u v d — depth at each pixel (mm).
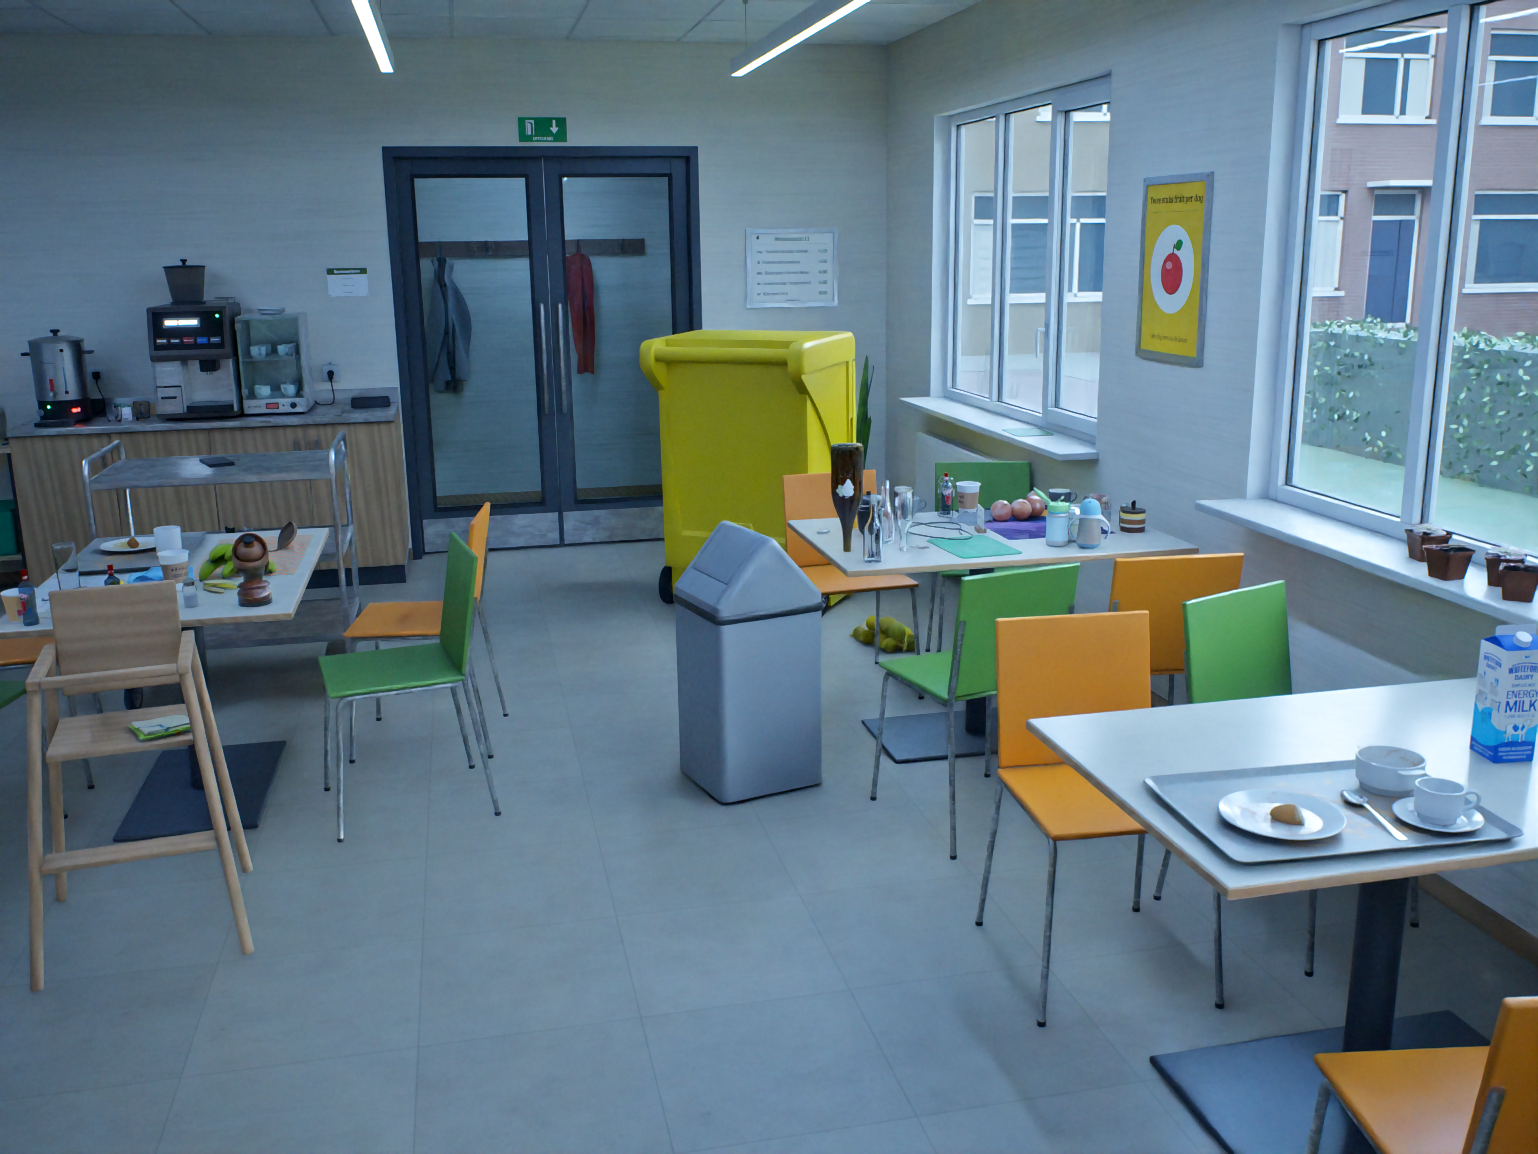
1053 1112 2780
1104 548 4472
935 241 7169
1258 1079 2847
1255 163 4247
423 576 7355
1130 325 5112
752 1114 2788
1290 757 2667
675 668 5711
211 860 3977
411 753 4797
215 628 5449
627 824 4188
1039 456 6008
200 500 6836
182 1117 2799
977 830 4111
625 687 5476
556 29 6928
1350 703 2968
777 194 7726
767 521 6369
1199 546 4729
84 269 7038
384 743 4896
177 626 3568
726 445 6356
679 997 3225
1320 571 4058
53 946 3495
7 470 7178
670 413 6431
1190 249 4640
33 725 3208
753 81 7555
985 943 3451
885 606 6627
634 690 5438
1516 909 3359
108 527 6770
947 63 6787
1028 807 3143
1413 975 3270
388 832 4153
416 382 7630
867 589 5130
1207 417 4623
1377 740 2749
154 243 7082
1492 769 2592
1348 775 2559
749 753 4297
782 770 4368
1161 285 4848
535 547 8018
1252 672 3609
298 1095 2868
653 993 3243
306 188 7182
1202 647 3502
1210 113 4478
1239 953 3384
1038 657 3354
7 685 4115
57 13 6202
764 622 4223
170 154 7003
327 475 5178
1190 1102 2777
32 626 3722
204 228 7118
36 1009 3204
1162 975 3289
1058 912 3604
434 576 7351
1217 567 3989
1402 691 3040
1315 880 2174
